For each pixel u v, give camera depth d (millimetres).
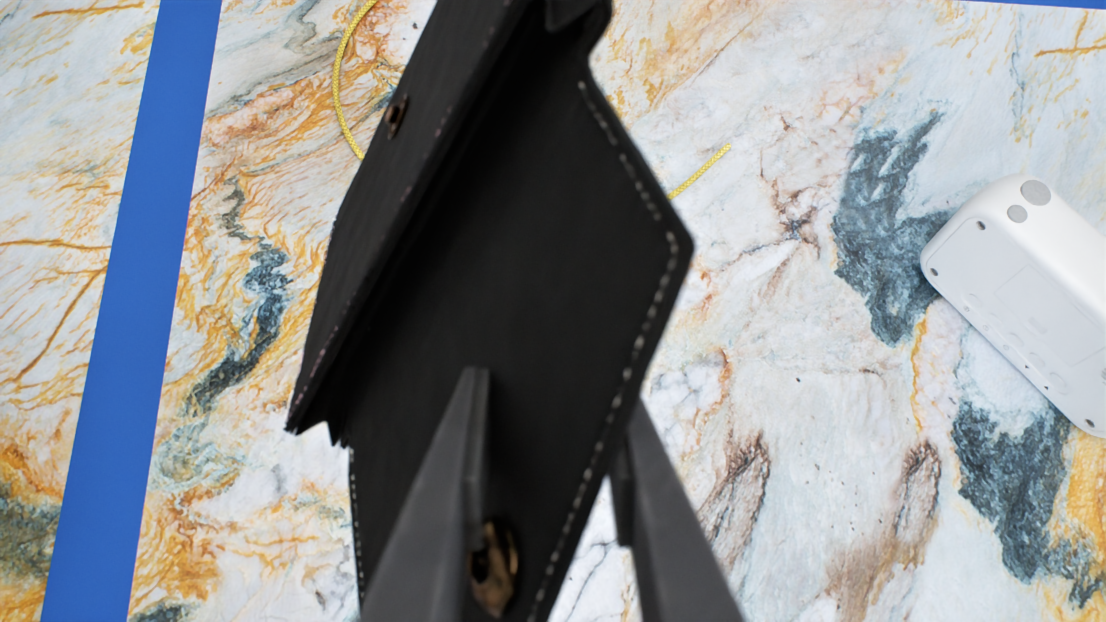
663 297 106
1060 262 401
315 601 383
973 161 521
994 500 430
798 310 467
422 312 171
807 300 470
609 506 412
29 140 473
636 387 108
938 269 465
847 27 561
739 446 431
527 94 154
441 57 171
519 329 135
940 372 458
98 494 395
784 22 558
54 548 383
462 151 159
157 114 487
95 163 470
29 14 511
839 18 564
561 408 121
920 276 483
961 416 448
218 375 424
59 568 380
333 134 491
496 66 153
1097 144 536
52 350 423
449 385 153
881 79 544
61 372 418
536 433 126
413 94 190
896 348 462
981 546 419
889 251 488
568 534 115
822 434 437
